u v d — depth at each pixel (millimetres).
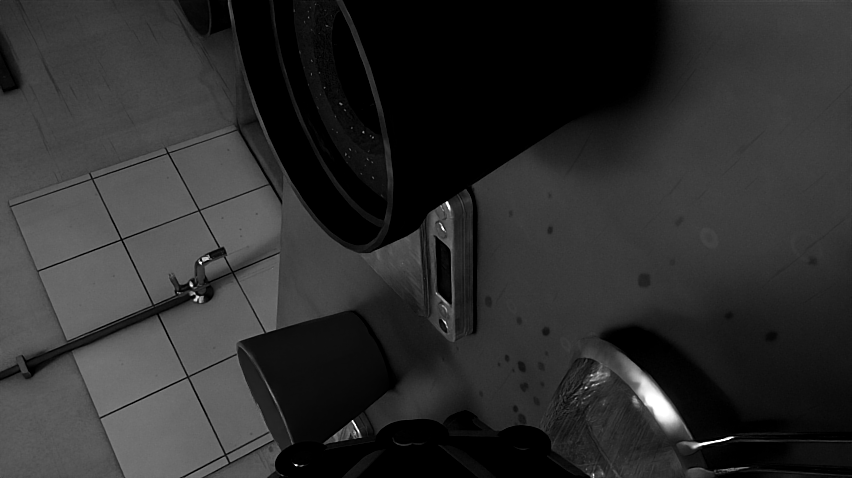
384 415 662
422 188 219
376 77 196
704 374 277
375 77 196
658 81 242
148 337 1702
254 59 290
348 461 209
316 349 575
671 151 249
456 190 246
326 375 567
